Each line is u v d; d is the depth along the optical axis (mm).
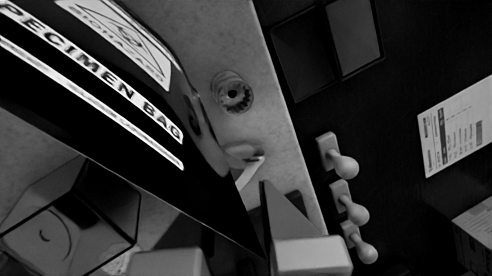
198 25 267
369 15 376
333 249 86
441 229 635
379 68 429
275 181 363
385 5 391
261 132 329
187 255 88
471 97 498
